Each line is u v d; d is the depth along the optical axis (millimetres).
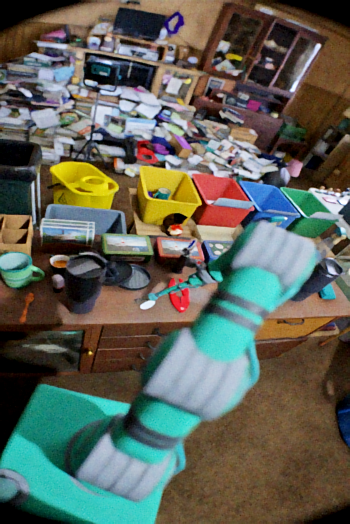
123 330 937
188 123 3482
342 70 3763
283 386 1673
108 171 2956
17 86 2700
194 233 1627
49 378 1363
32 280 856
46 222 962
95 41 2840
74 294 731
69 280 692
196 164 3196
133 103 3211
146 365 332
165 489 1130
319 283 1004
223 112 3506
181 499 1111
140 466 337
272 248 348
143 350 1143
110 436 355
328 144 4243
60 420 540
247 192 1794
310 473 1317
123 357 1181
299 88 3964
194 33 3148
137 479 328
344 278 1509
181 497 1118
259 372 1704
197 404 306
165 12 2864
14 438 491
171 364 308
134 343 1058
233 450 1331
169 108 3355
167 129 3182
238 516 1094
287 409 1567
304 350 1917
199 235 1561
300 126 4335
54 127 2795
